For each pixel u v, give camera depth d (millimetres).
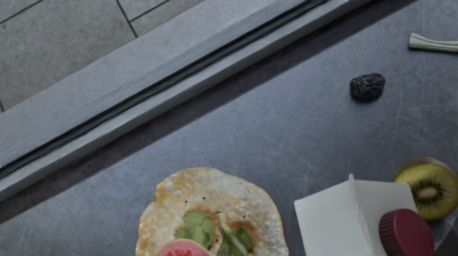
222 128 661
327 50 662
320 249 410
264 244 597
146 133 1234
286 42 1213
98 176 680
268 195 608
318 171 615
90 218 664
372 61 643
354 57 650
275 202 615
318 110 639
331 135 625
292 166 624
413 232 383
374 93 622
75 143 1227
